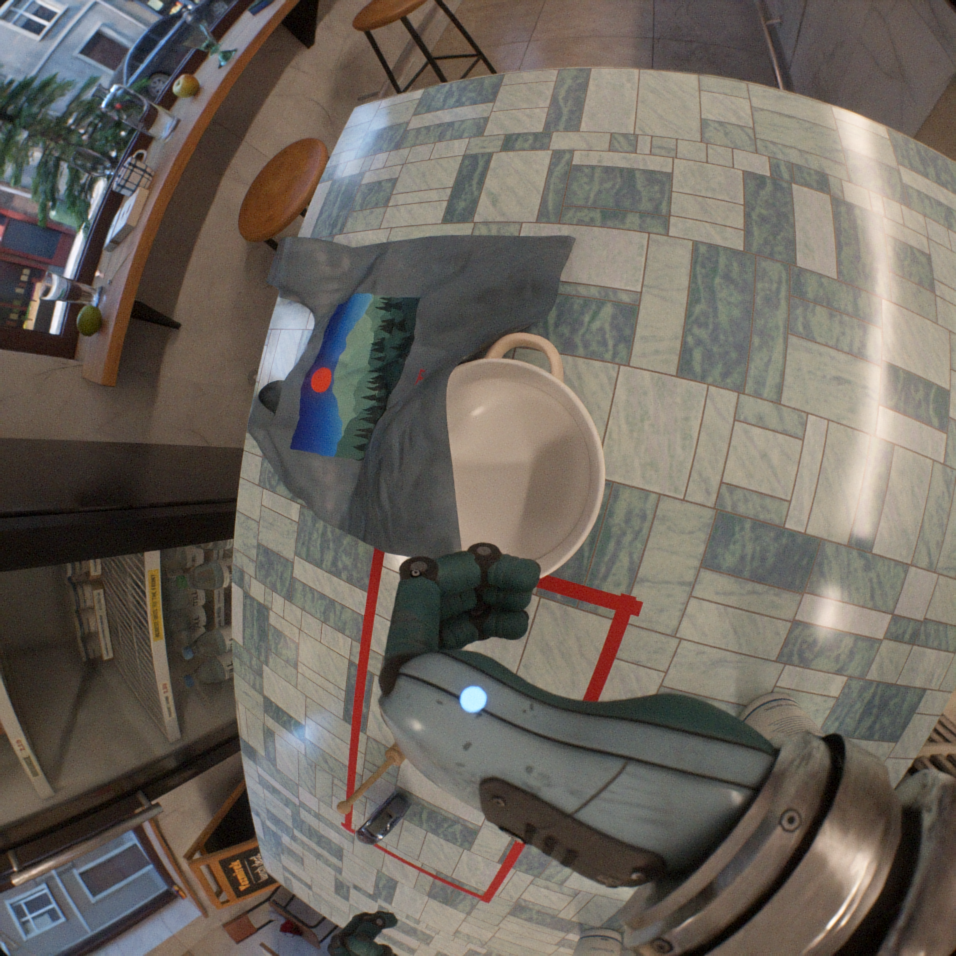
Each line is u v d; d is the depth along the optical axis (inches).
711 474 9.23
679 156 8.90
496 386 10.21
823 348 7.79
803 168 7.24
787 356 8.26
